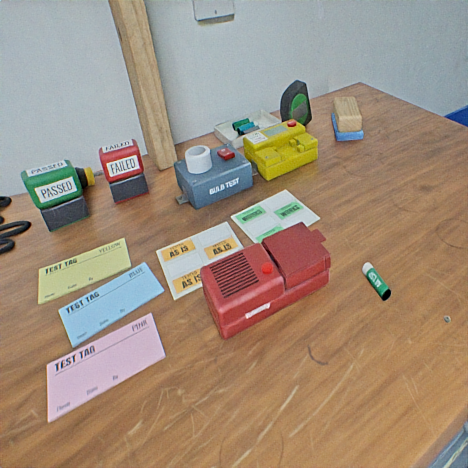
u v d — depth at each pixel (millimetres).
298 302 457
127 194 628
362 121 848
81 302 463
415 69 1178
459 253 515
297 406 361
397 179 662
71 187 566
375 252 521
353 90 996
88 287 485
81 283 487
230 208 609
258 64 842
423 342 411
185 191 623
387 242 536
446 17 1180
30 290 484
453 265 498
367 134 798
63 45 621
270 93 888
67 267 510
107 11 638
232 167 624
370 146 757
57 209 566
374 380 379
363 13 973
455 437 606
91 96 666
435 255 513
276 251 459
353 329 425
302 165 704
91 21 631
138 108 691
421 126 820
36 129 639
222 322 402
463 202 604
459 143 756
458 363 391
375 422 348
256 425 348
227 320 403
